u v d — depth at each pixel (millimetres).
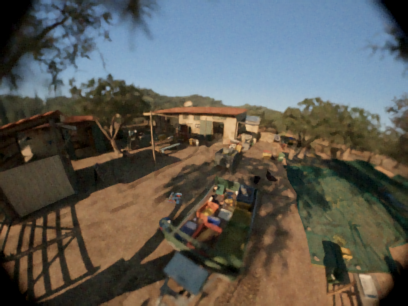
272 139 12077
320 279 884
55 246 961
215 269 1061
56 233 1204
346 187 3397
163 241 1950
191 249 1285
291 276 1138
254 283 1178
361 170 5055
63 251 982
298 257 1442
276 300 836
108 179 3752
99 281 869
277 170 5445
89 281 791
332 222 1985
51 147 3651
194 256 1227
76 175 3514
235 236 1273
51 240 1006
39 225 1083
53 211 1636
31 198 1226
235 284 1204
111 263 1237
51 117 1610
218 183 3119
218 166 5724
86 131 7210
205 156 6993
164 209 2844
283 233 2081
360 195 2633
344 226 1710
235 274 892
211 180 4454
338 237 1498
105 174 4046
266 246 1843
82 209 2130
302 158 7455
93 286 753
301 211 2658
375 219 1365
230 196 2697
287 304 726
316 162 6711
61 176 2113
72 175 2882
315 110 4738
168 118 16335
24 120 953
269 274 1279
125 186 3543
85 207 2230
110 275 1037
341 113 3932
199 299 988
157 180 4173
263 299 901
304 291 817
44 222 1231
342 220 1913
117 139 10228
